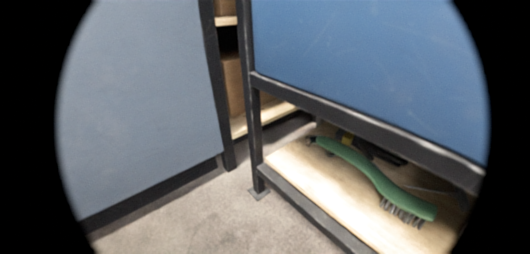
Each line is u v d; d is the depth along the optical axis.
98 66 0.328
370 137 0.239
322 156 0.557
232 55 0.717
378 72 0.204
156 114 0.448
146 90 0.411
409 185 0.455
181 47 0.424
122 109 0.391
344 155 0.425
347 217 0.393
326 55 0.247
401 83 0.190
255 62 0.374
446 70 0.153
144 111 0.426
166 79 0.431
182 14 0.395
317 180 0.482
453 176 0.174
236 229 0.531
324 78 0.263
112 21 0.314
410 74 0.180
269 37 0.316
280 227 0.535
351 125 0.255
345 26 0.213
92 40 0.303
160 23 0.374
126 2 0.316
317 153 0.569
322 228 0.402
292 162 0.538
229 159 0.689
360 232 0.363
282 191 0.481
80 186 0.377
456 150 0.167
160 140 0.480
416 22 0.158
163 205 0.592
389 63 0.192
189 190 0.647
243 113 0.783
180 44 0.420
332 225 0.397
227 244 0.493
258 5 0.307
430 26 0.150
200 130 0.549
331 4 0.215
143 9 0.342
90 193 0.399
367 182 0.471
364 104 0.232
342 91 0.249
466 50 0.133
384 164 0.523
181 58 0.435
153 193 0.589
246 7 0.337
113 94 0.367
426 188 0.443
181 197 0.621
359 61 0.217
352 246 0.356
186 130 0.519
